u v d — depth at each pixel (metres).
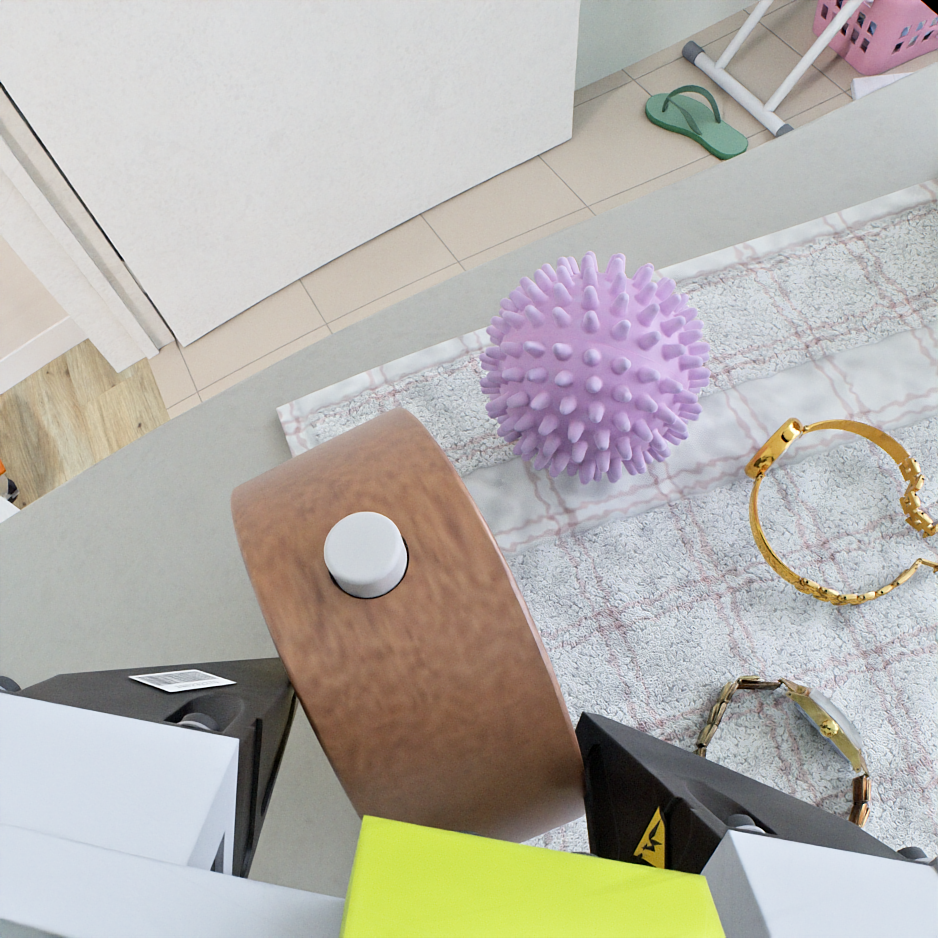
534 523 0.206
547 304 0.158
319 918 0.057
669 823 0.089
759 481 0.177
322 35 0.895
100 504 0.262
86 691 0.092
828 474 0.181
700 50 1.152
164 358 1.409
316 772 0.215
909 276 0.182
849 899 0.064
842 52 1.078
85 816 0.065
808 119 1.084
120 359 1.406
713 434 0.193
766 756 0.174
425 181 1.217
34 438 1.476
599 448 0.163
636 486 0.198
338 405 0.234
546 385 0.162
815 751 0.170
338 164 1.120
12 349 1.450
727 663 0.181
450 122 1.109
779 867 0.068
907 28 0.991
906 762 0.161
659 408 0.158
